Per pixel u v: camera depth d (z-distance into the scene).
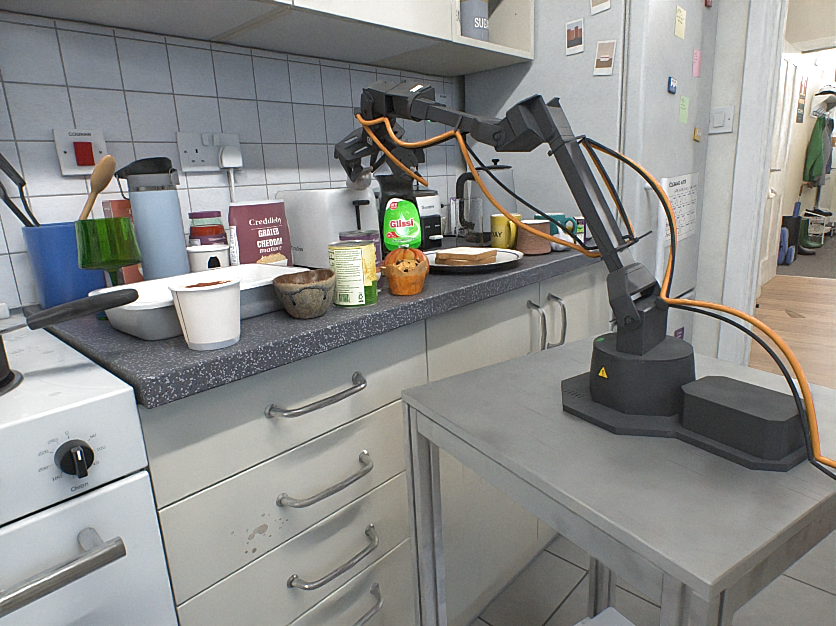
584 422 0.671
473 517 1.171
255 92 1.273
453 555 1.134
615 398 0.677
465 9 1.433
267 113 1.303
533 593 1.429
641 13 1.349
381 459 0.931
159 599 0.635
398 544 1.000
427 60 1.493
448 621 1.153
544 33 1.536
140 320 0.710
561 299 1.332
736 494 0.511
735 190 1.823
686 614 0.436
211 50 1.185
